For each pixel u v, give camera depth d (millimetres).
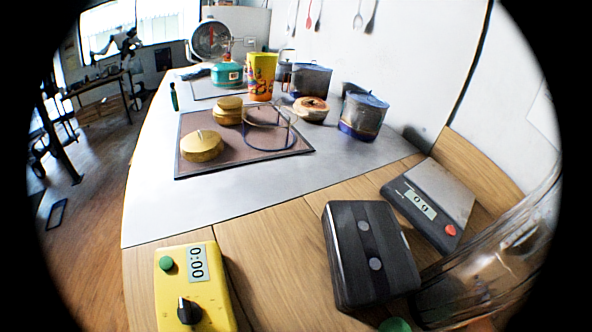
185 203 202
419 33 290
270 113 409
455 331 100
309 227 205
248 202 219
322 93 492
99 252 704
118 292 590
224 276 137
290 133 350
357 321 128
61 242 592
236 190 231
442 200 228
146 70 2460
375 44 406
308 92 481
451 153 322
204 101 440
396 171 310
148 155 256
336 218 180
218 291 121
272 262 168
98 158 1305
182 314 89
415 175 266
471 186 289
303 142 332
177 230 174
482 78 217
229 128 339
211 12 658
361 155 331
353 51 479
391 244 161
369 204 199
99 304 480
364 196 252
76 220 774
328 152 323
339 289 134
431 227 193
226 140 307
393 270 140
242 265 161
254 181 247
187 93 484
